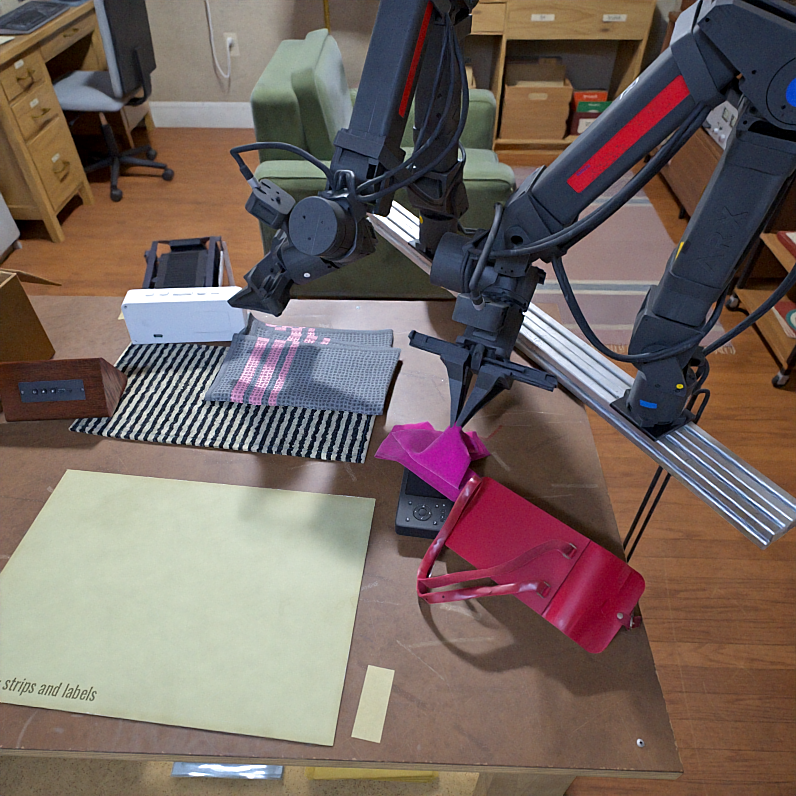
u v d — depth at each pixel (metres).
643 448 0.721
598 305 2.396
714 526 1.668
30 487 0.693
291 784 1.023
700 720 1.315
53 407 0.752
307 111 1.893
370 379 0.799
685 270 0.575
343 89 2.181
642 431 0.705
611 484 1.772
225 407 0.777
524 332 0.842
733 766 1.252
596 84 3.531
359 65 3.502
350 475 0.703
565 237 0.539
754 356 2.179
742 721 1.315
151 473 0.706
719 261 0.558
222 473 0.706
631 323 2.313
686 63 0.467
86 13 2.931
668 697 1.350
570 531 0.570
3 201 2.582
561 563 0.561
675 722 1.313
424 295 2.182
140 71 2.841
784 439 1.895
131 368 0.832
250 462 0.717
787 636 1.447
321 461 0.718
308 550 0.630
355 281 2.142
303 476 0.702
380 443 0.738
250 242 2.765
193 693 0.529
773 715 1.322
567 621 0.537
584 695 0.528
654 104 0.498
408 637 0.566
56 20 2.650
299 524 0.653
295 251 0.743
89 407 0.751
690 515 1.694
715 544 1.627
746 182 0.507
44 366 0.740
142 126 3.766
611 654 0.554
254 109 1.878
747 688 1.363
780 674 1.384
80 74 3.040
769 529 0.612
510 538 0.590
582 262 2.622
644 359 0.624
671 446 0.691
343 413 0.768
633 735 0.505
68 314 0.928
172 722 0.512
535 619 0.578
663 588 1.537
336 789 1.018
